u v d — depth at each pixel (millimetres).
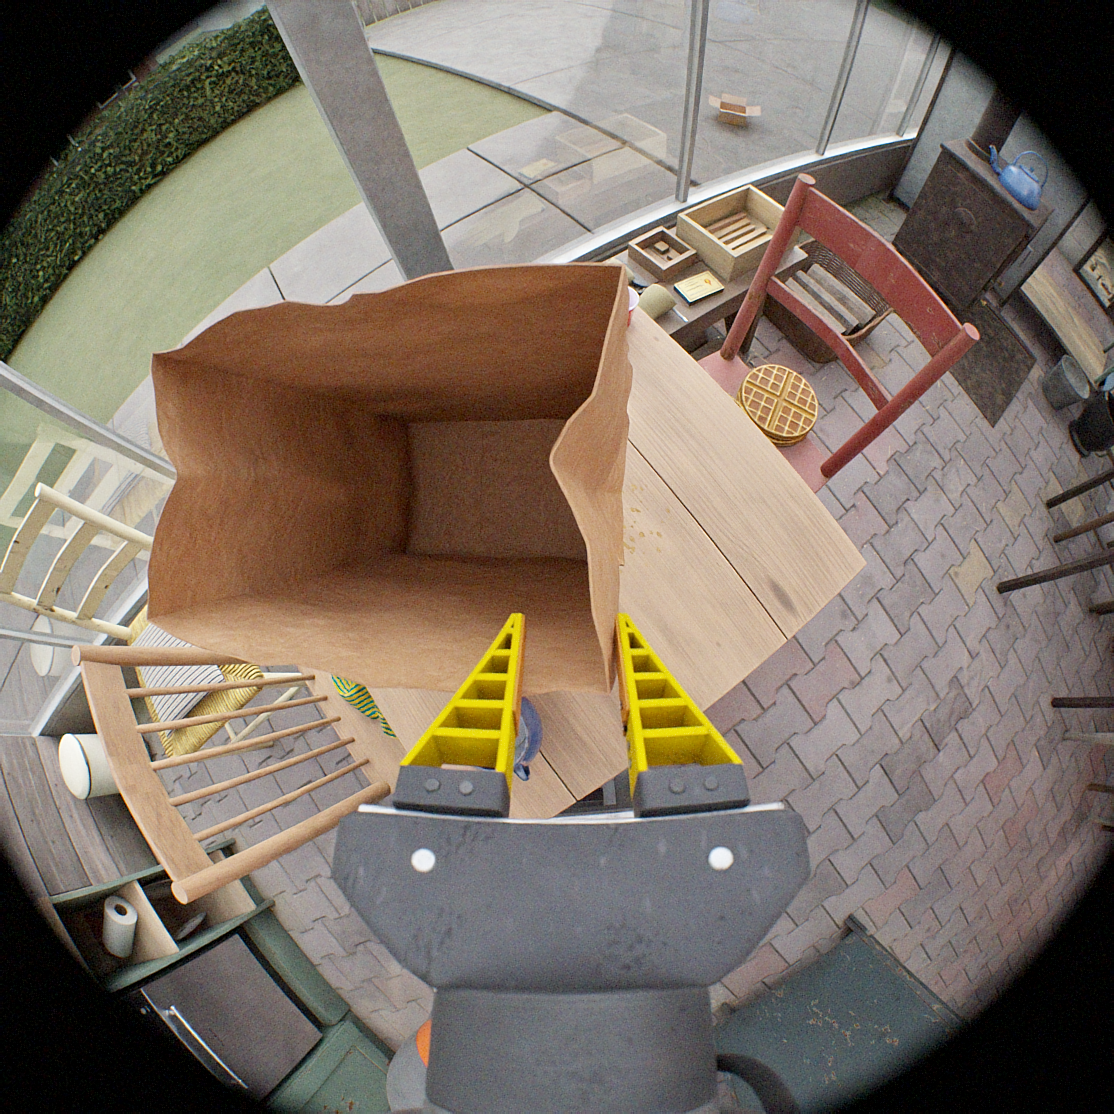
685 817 104
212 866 392
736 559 586
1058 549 1196
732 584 580
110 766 367
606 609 194
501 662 167
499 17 2657
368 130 516
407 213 709
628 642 170
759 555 585
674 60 2113
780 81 2009
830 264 1556
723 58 2122
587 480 255
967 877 969
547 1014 55
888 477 1338
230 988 730
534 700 569
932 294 472
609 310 202
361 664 195
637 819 114
